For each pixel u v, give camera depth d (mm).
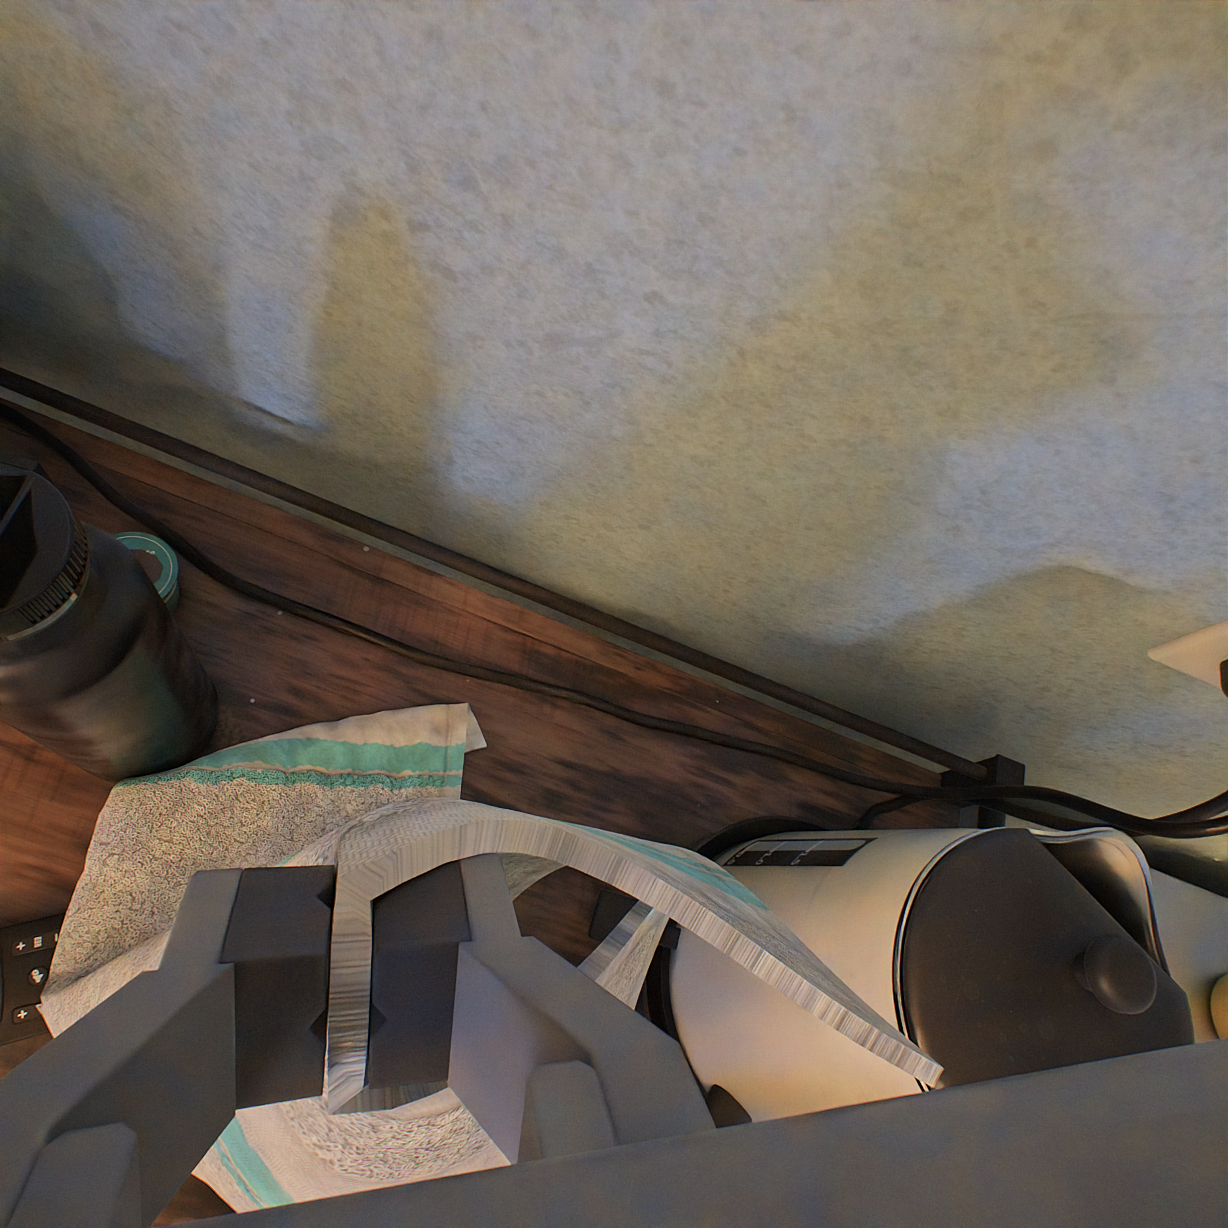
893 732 503
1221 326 261
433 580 505
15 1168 52
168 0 270
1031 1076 62
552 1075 64
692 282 306
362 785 436
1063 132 226
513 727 483
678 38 234
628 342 342
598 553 505
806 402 342
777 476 390
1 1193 51
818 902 329
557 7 236
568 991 74
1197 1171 54
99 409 442
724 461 392
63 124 330
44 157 349
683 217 283
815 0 216
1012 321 281
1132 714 485
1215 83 206
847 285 288
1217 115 212
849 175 254
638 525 463
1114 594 393
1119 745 523
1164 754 516
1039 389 302
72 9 283
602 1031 69
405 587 499
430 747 454
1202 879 686
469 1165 143
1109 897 323
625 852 161
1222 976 572
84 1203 51
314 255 352
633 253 303
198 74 291
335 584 487
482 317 355
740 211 275
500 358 375
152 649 308
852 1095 294
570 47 245
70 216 377
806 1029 311
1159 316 264
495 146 281
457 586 508
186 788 385
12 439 467
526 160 282
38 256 410
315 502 456
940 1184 51
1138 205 236
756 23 225
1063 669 464
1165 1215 51
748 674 490
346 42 264
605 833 203
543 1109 61
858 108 236
